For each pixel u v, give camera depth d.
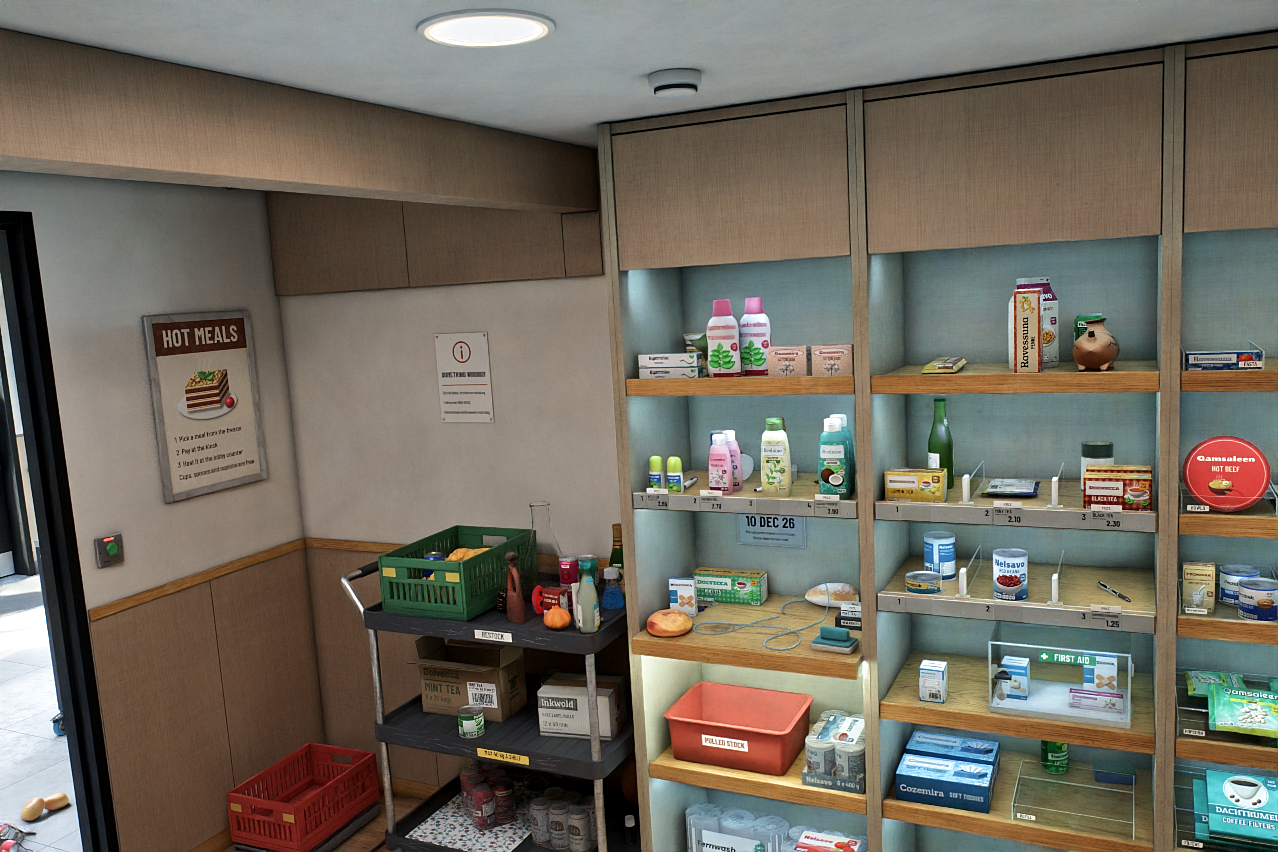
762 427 2.931
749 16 1.622
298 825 3.271
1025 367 2.285
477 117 2.391
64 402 2.943
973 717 2.381
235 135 1.821
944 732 2.833
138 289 3.158
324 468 3.707
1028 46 1.966
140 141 1.647
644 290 2.743
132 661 3.143
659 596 2.846
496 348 3.308
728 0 1.523
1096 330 2.267
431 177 2.328
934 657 2.772
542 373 3.247
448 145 2.385
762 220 2.422
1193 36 1.963
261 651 3.609
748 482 2.796
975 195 2.209
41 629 6.088
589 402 3.189
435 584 2.924
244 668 3.540
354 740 3.838
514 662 3.116
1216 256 2.381
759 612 2.835
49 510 2.958
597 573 3.071
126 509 3.127
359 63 1.785
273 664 3.660
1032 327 2.266
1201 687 2.334
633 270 2.682
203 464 3.372
